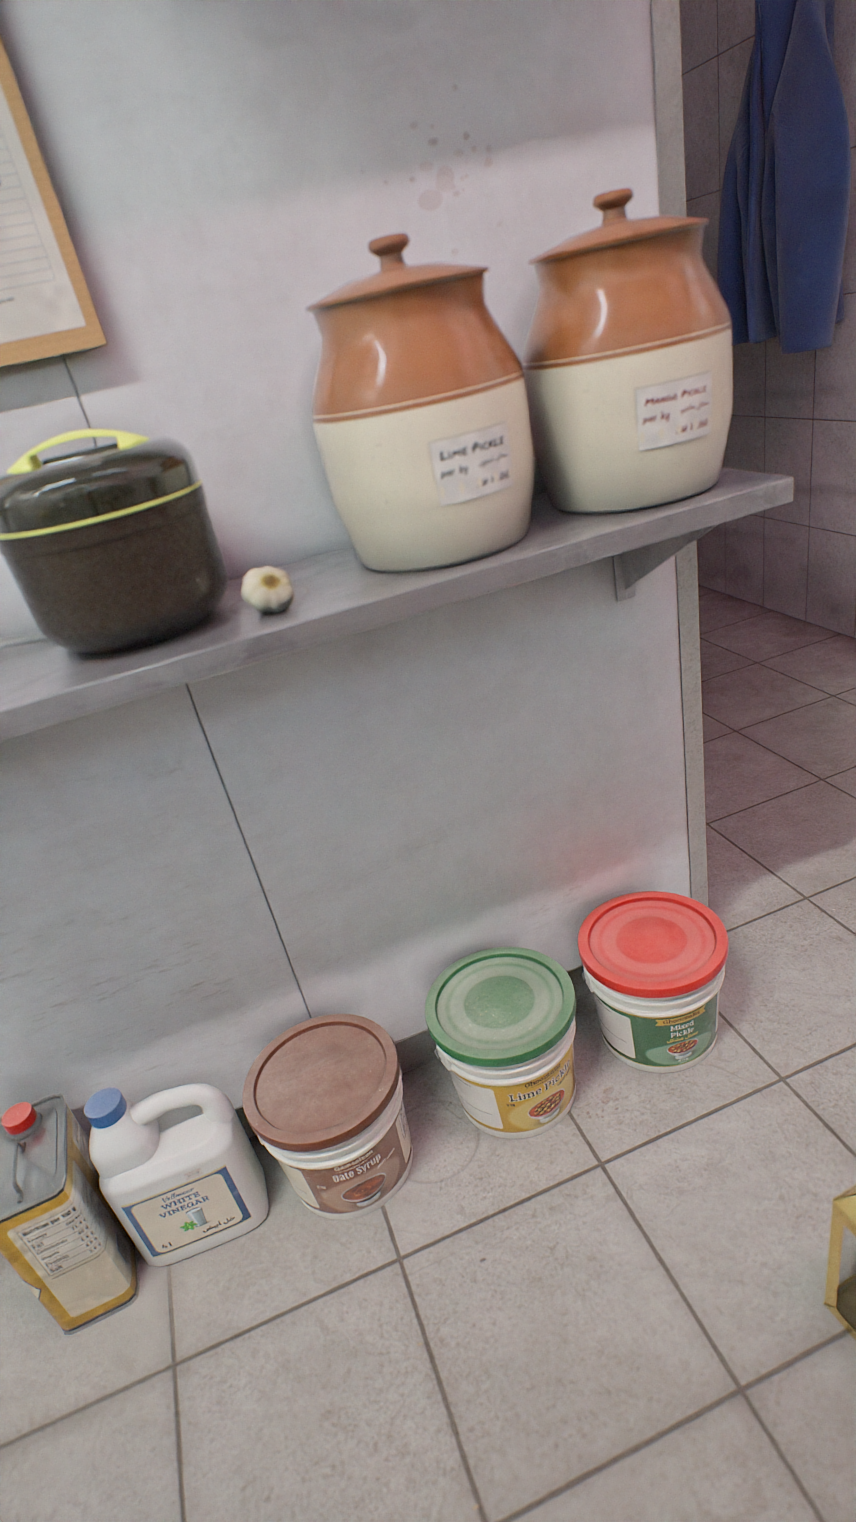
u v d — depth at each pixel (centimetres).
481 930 126.6
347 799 109.0
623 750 121.0
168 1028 114.9
